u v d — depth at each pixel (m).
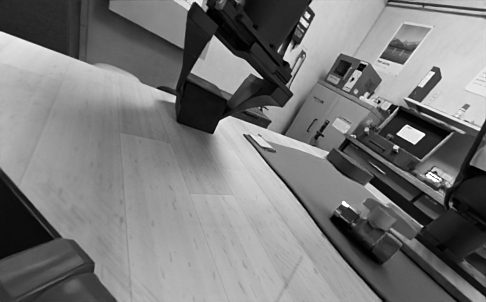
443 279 0.251
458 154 1.762
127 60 1.516
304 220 0.213
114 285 0.084
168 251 0.108
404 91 2.103
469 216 0.289
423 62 1.996
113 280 0.085
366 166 1.709
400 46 2.158
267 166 0.282
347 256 0.193
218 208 0.157
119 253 0.095
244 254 0.134
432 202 1.366
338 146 2.043
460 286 0.251
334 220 0.246
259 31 0.163
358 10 2.171
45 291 0.058
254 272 0.126
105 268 0.087
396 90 2.160
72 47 1.028
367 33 2.431
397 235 0.286
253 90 0.223
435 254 0.303
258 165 0.269
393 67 2.196
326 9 1.994
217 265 0.117
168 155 0.180
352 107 1.958
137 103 0.232
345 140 1.877
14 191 0.076
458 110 1.722
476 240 0.279
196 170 0.184
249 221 0.164
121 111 0.199
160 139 0.195
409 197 1.466
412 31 2.083
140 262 0.097
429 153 1.726
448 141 1.817
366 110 1.855
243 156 0.267
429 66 1.957
